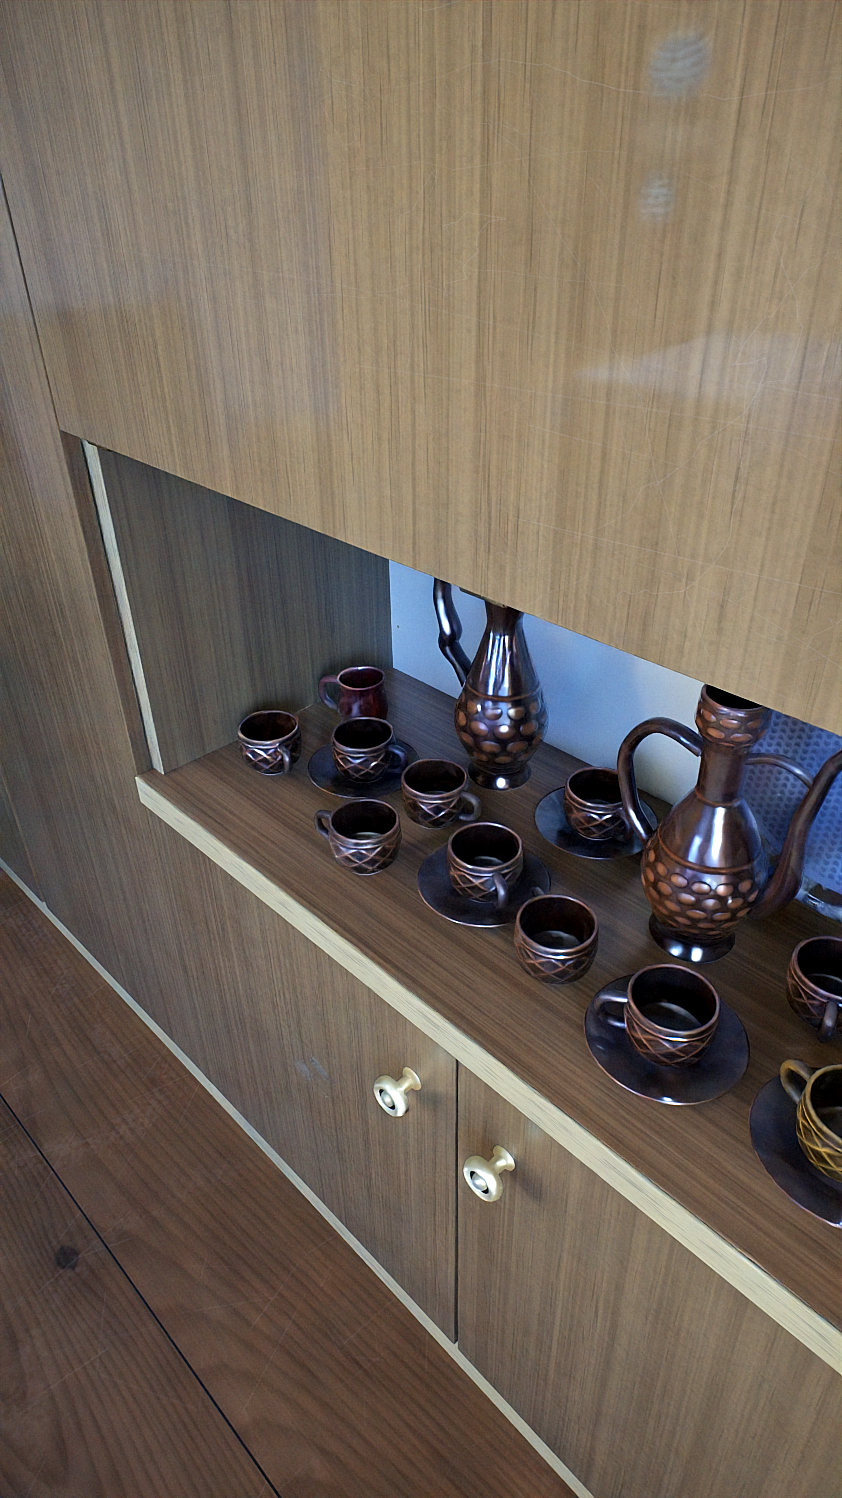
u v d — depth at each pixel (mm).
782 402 338
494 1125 710
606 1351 724
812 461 339
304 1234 1104
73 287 668
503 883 751
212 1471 912
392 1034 776
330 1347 1002
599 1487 834
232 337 557
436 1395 964
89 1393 969
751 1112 614
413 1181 866
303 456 553
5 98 633
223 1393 968
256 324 536
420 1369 984
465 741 910
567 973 702
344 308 480
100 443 733
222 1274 1067
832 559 348
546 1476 906
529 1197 715
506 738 886
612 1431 771
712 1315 600
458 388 446
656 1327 656
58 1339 1013
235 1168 1175
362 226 449
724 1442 651
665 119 329
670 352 361
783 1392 578
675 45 316
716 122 317
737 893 688
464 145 391
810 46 290
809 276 315
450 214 410
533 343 405
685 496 381
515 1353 852
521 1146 693
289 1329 1018
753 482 358
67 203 630
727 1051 659
